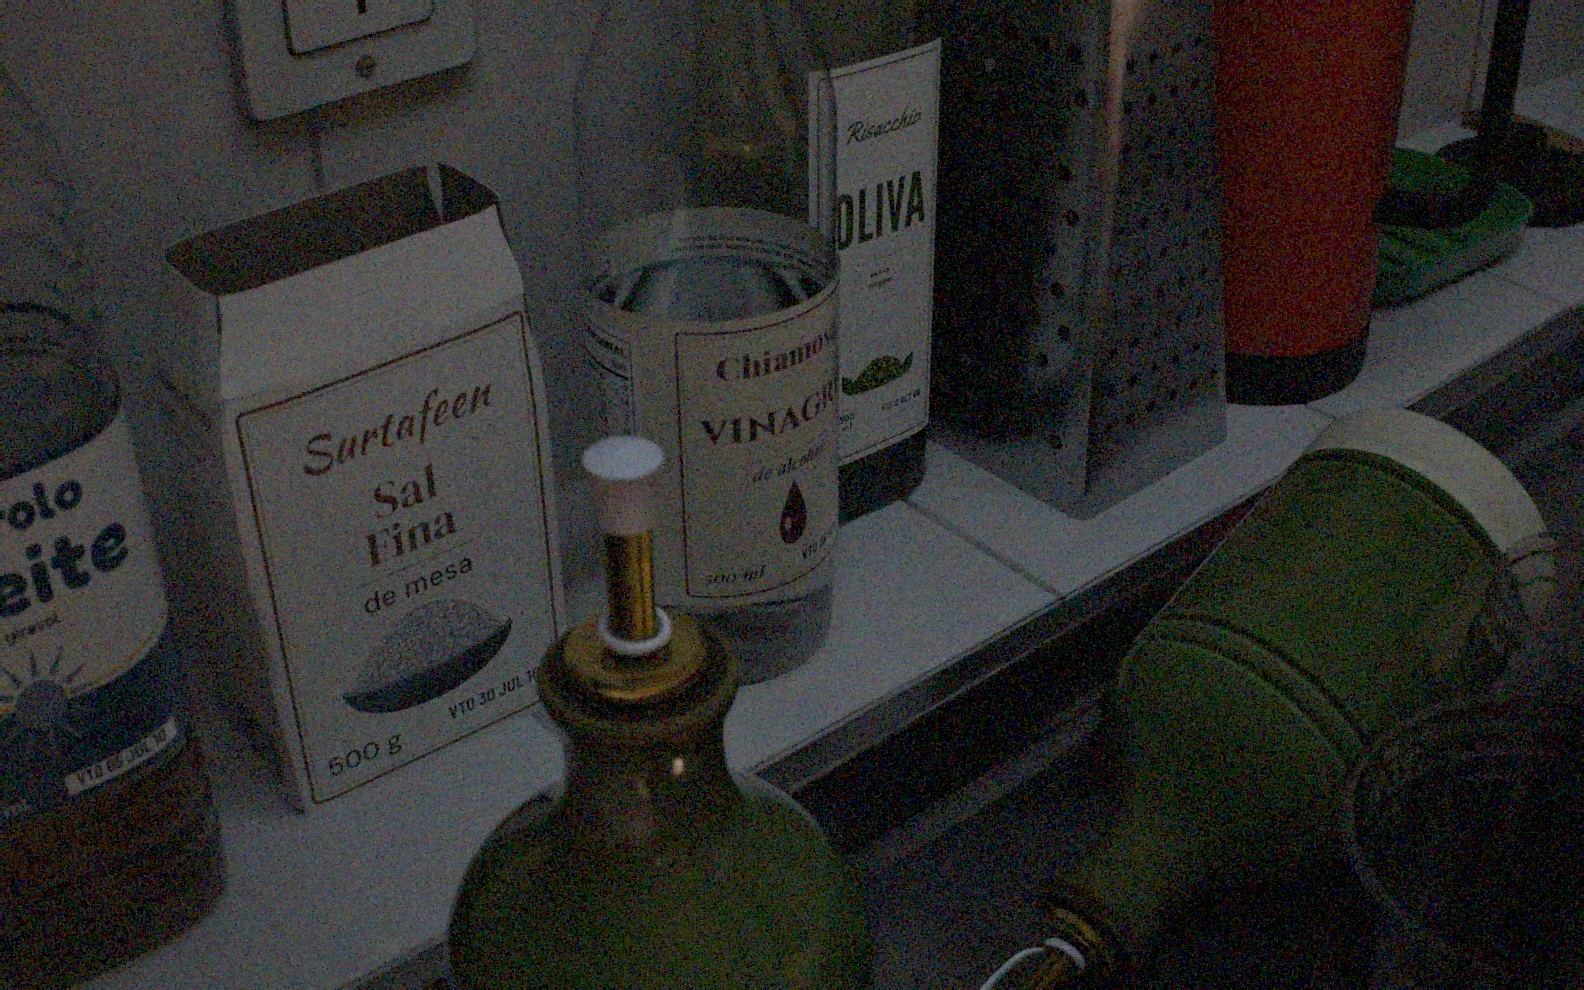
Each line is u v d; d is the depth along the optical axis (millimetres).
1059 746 573
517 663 512
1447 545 501
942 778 546
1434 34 864
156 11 457
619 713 315
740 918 334
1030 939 508
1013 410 613
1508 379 693
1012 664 546
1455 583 498
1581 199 800
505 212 559
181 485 461
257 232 450
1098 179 557
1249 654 481
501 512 485
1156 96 560
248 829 483
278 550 443
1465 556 502
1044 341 593
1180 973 496
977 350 617
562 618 517
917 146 548
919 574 581
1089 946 472
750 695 532
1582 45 973
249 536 437
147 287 489
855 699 530
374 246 478
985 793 555
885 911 517
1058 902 479
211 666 541
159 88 467
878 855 533
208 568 467
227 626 472
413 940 451
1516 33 585
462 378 458
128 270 483
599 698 316
